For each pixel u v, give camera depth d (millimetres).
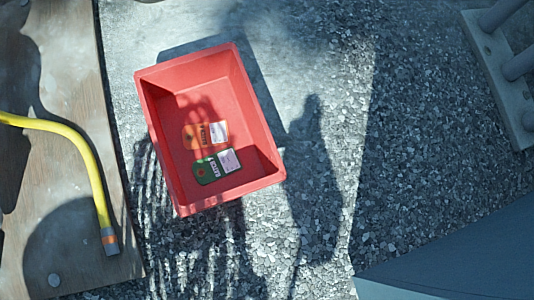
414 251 819
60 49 871
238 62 817
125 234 791
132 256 782
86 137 829
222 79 936
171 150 877
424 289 511
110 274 765
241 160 894
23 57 851
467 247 654
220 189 871
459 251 650
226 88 932
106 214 774
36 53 859
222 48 820
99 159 822
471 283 448
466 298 403
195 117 904
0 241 735
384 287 635
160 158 744
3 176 774
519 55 942
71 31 886
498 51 1051
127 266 775
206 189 866
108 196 806
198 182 864
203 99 917
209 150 889
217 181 874
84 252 767
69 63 865
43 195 782
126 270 773
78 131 830
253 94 803
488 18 1011
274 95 948
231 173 883
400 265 731
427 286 522
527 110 1015
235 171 882
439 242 809
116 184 815
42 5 893
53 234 765
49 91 841
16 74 838
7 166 781
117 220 796
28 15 880
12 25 867
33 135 810
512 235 586
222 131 900
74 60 869
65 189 794
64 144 817
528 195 890
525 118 985
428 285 523
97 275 760
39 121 785
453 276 515
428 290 499
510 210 813
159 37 943
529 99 1027
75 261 759
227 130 903
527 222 621
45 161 801
